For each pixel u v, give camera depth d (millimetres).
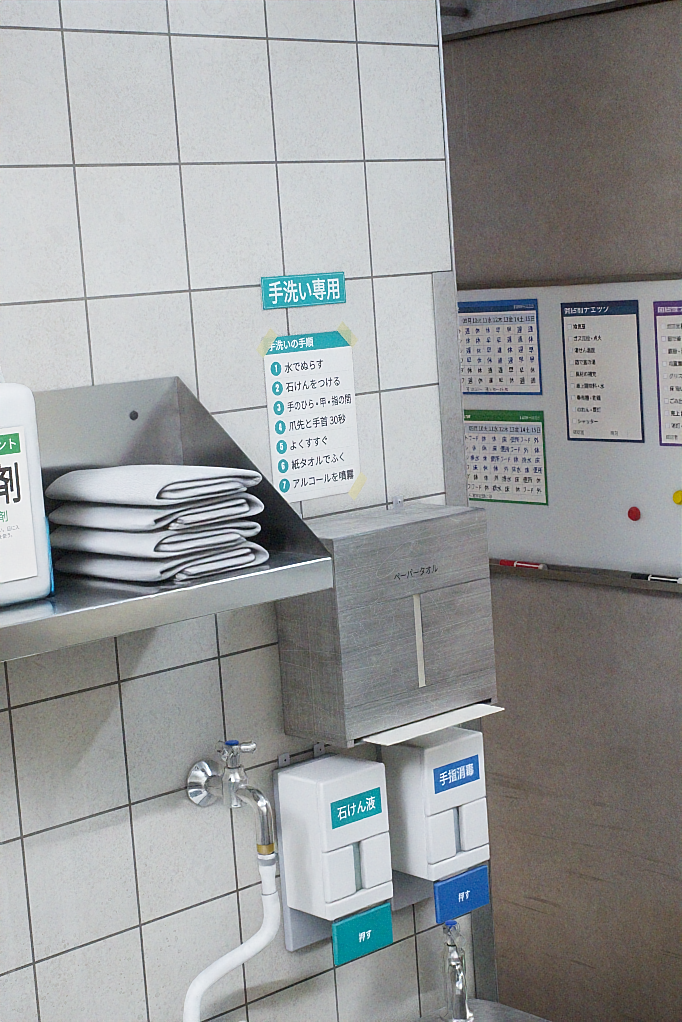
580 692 4023
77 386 2071
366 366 2371
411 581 2280
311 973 2366
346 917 2383
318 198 2299
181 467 1998
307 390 2302
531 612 4099
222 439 2113
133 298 2117
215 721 2235
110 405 2101
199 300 2181
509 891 4281
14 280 2008
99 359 2089
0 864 2039
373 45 2347
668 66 3608
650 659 3860
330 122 2305
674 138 3622
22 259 2013
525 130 3908
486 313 4051
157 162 2129
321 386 2318
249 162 2221
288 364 2279
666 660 3828
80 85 2051
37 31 2010
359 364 2362
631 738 3931
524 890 4243
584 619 3983
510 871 4269
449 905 2389
